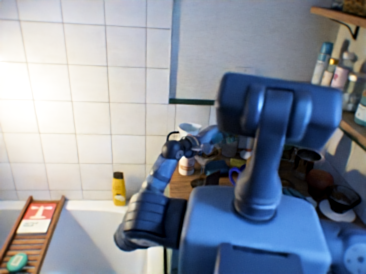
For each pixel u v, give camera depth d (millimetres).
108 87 1293
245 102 453
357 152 1133
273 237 488
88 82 1274
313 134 456
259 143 449
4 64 1211
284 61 1312
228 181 1246
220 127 521
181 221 555
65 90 1281
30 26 1154
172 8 1165
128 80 1284
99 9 1147
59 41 1188
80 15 1151
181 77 1306
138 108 1348
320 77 1247
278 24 1237
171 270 1091
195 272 510
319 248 475
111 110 1341
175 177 1245
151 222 556
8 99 1280
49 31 1168
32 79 1248
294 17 1229
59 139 1385
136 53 1235
